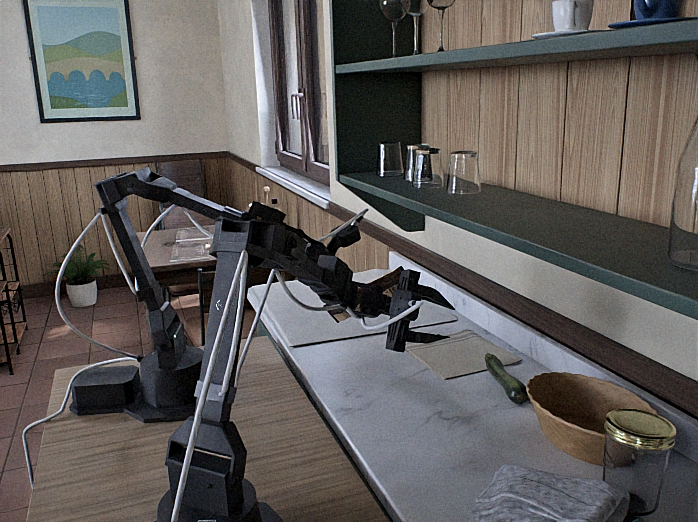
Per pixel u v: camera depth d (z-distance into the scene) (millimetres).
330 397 1234
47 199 4770
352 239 1242
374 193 1527
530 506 812
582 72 1165
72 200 4831
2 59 4453
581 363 1220
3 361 3549
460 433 1093
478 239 1611
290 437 1099
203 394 688
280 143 3913
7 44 4442
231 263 804
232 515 776
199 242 3269
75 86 4640
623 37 734
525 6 1300
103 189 1102
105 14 4594
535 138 1320
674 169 997
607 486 829
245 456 783
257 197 4263
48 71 4557
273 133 3984
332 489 953
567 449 1016
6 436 2907
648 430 846
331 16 1654
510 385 1188
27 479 2576
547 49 863
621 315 1163
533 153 1333
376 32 1701
